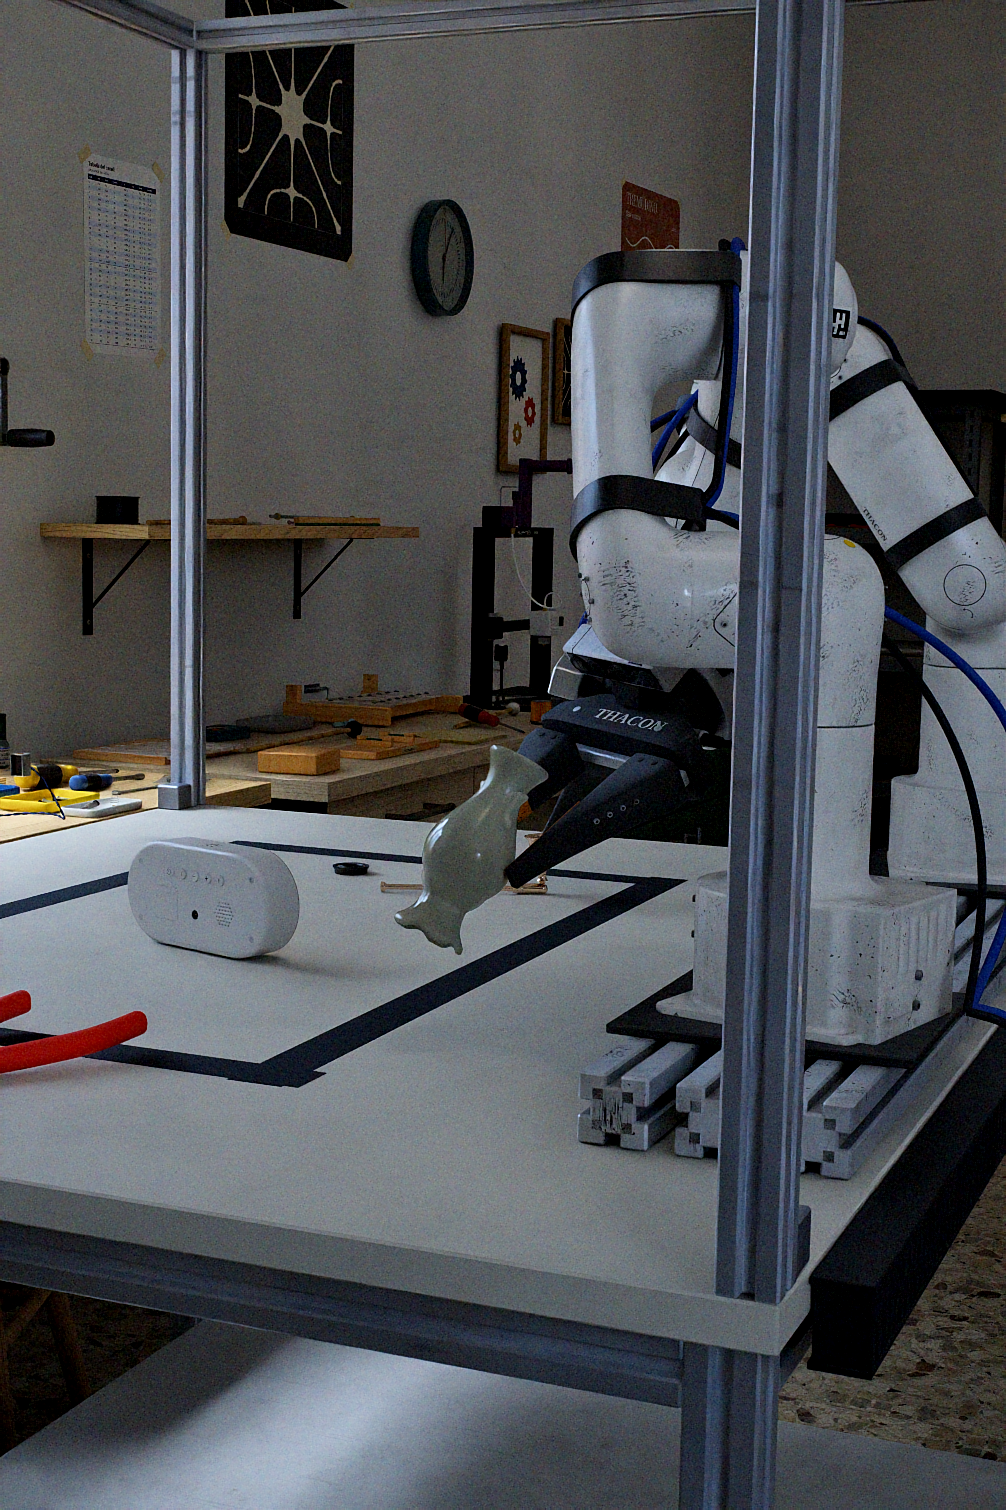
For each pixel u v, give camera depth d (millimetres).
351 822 2283
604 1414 2203
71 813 2487
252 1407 2202
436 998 1465
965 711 1714
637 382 1243
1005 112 5899
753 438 870
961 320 6006
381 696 3764
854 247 6109
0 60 2964
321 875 1949
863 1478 2067
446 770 3197
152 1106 1188
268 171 3651
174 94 2290
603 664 1372
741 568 877
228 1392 2239
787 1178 903
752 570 876
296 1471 2058
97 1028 1277
